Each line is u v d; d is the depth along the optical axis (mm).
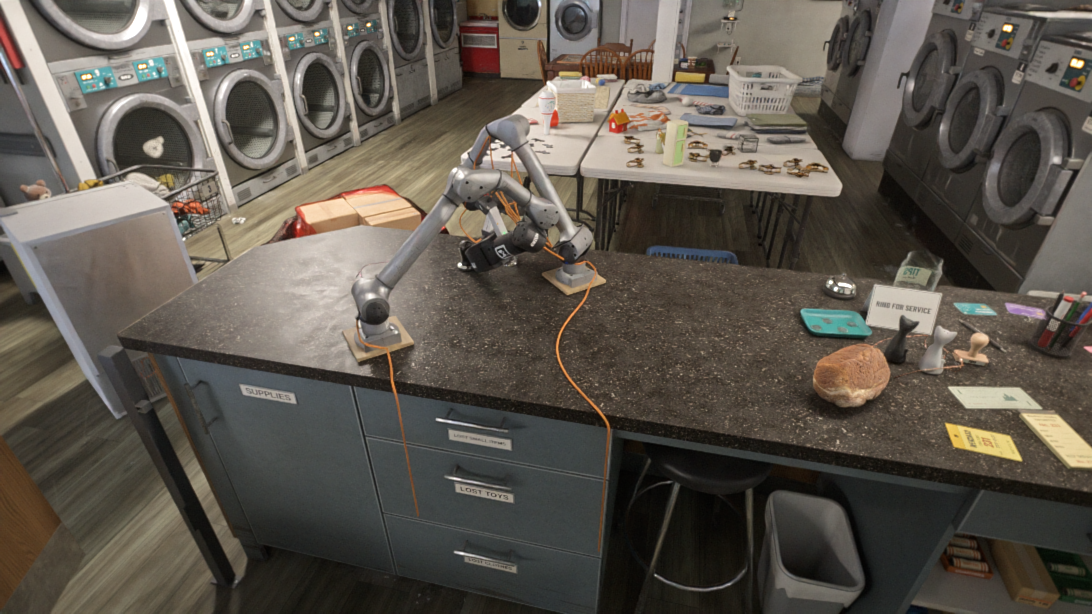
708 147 3023
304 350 1307
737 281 1604
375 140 6178
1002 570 1339
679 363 1273
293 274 1624
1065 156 2538
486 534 1483
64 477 2132
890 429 1096
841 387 1093
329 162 5492
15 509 1464
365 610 1702
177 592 1747
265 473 1568
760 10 8368
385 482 1464
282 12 4679
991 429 1098
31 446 2267
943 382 1221
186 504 1554
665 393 1184
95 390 2564
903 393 1189
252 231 4081
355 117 5881
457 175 1244
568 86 3574
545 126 3200
